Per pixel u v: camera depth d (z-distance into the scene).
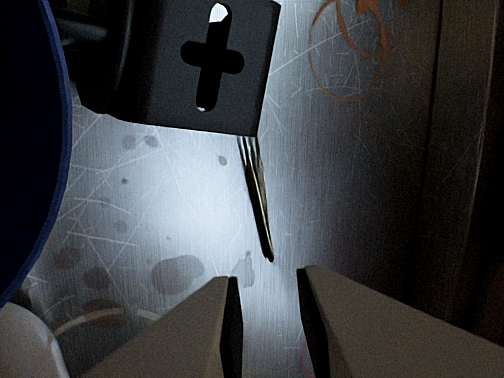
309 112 0.266
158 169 0.213
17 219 0.091
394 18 0.295
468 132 0.321
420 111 0.338
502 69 0.310
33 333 0.160
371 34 0.284
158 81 0.134
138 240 0.214
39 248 0.079
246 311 0.271
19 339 0.148
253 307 0.274
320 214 0.293
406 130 0.332
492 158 0.330
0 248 0.089
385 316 0.065
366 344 0.056
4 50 0.120
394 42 0.300
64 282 0.194
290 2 0.238
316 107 0.269
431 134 0.348
